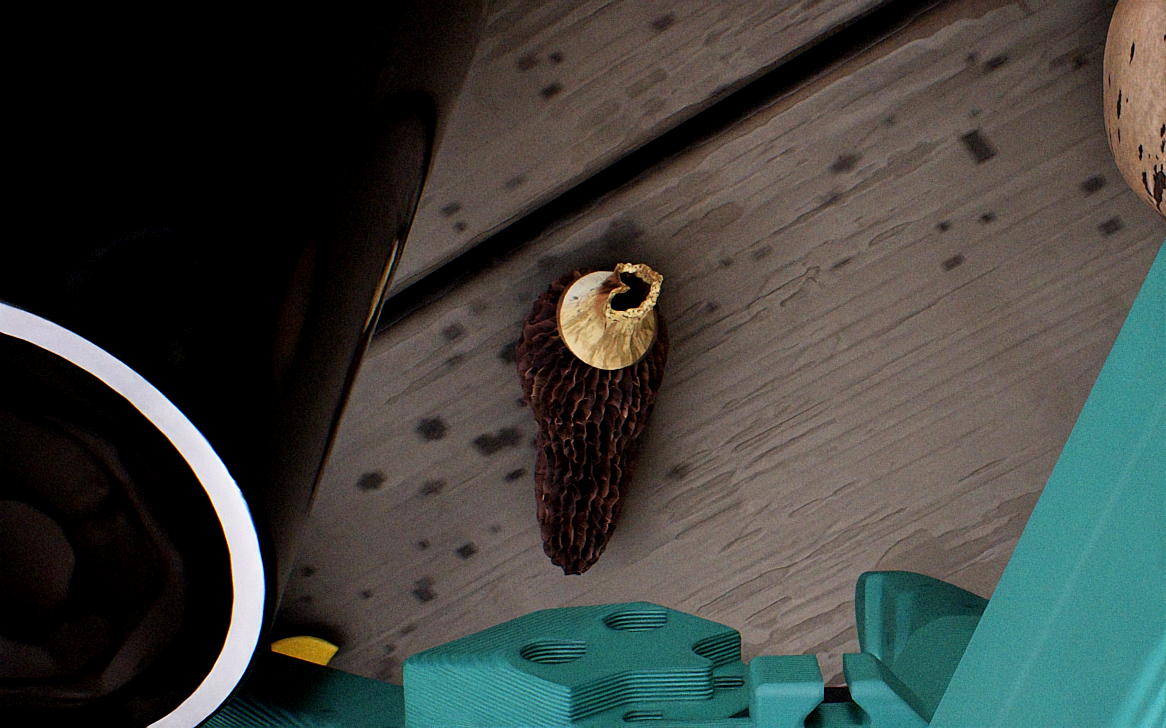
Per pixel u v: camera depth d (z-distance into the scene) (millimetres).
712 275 362
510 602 402
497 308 364
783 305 365
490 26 334
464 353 369
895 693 178
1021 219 357
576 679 186
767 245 359
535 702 187
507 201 352
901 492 389
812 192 353
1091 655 82
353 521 390
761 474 386
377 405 375
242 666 204
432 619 404
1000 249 360
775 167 350
